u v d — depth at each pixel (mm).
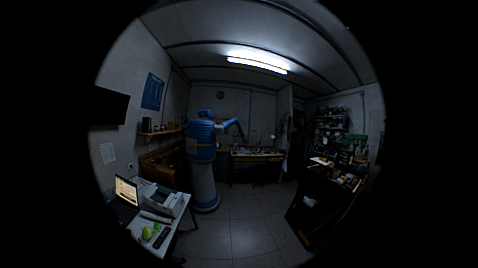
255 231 698
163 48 742
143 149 780
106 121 236
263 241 527
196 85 2156
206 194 1040
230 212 1060
